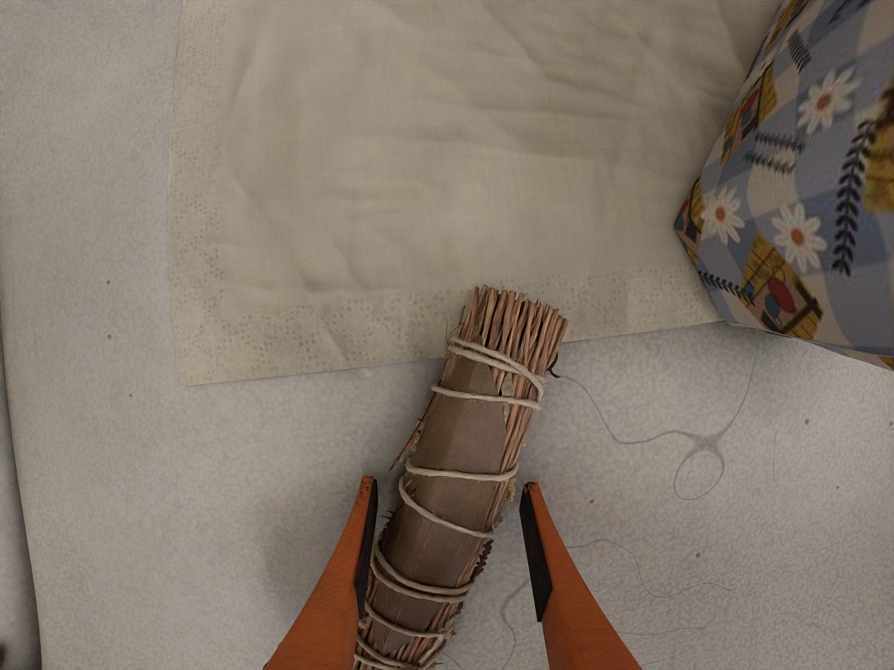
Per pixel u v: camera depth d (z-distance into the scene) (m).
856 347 0.093
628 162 0.162
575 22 0.163
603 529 0.158
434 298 0.159
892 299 0.077
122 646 0.152
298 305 0.157
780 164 0.105
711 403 0.161
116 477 0.154
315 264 0.158
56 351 0.155
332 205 0.159
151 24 0.160
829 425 0.162
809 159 0.094
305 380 0.157
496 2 0.163
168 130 0.159
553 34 0.163
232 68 0.159
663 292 0.161
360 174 0.159
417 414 0.158
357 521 0.127
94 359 0.155
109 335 0.156
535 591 0.119
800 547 0.160
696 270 0.161
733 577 0.159
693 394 0.161
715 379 0.161
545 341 0.133
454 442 0.130
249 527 0.155
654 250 0.161
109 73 0.159
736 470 0.160
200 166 0.158
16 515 0.156
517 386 0.132
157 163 0.158
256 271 0.157
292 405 0.157
